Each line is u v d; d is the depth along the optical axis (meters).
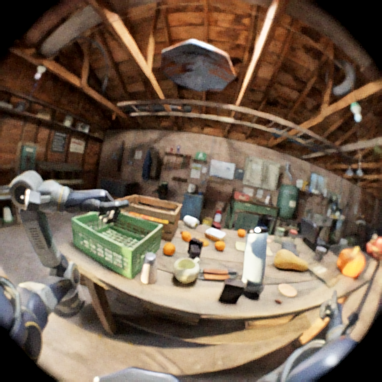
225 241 0.812
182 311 0.285
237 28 0.813
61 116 1.855
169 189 3.345
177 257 0.563
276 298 0.314
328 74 0.611
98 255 0.392
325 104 0.864
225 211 3.203
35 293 0.083
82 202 0.221
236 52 1.213
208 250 0.670
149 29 0.970
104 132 3.219
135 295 0.303
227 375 0.257
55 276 0.209
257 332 0.483
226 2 0.443
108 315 0.473
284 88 1.495
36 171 1.509
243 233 0.895
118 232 0.656
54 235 1.289
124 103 1.711
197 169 3.196
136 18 0.738
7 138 0.737
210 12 0.650
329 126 1.628
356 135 1.246
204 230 0.960
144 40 1.166
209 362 0.381
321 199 2.738
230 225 2.676
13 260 0.467
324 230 2.372
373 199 2.023
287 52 0.815
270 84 1.500
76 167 2.492
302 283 0.364
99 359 0.242
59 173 2.087
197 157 3.078
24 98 0.765
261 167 2.737
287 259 0.474
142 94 2.413
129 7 0.272
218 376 0.259
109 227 0.661
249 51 1.124
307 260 0.554
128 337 0.501
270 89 1.562
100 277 0.323
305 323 0.414
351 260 0.294
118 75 1.829
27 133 1.160
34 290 0.088
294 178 2.858
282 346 0.380
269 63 1.188
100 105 2.755
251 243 0.383
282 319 0.492
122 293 0.309
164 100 1.618
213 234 0.791
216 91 2.088
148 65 1.144
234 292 0.315
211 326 0.581
